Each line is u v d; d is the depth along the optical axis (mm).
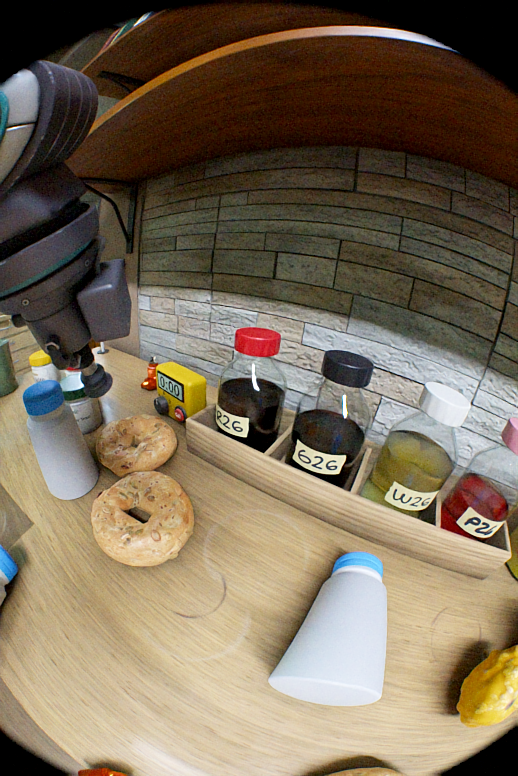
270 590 162
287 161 231
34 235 56
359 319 290
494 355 209
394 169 176
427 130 94
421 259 217
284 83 83
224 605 148
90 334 123
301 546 199
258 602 153
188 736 54
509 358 198
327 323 313
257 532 209
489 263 170
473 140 70
